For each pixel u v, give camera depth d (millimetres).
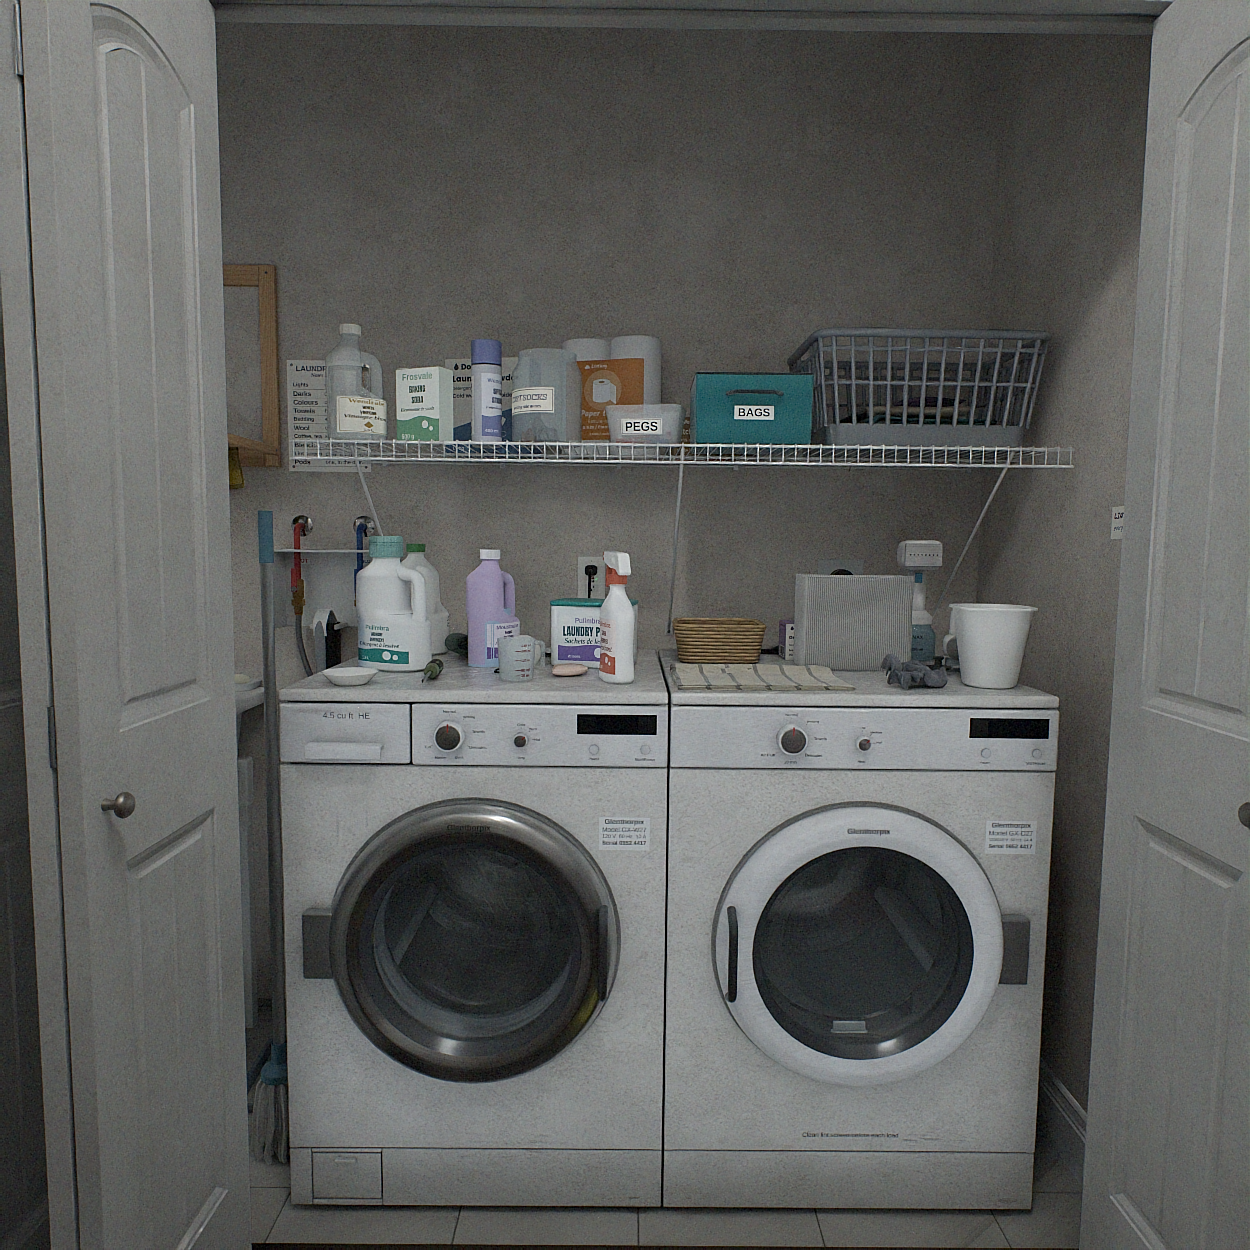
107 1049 1070
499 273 2254
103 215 1058
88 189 1014
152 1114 1181
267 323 2245
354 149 2225
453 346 2270
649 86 2215
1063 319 1883
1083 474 1794
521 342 2270
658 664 1929
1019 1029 1623
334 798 1579
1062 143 1895
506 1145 1639
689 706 1566
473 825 1537
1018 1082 1632
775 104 2220
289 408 2281
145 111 1138
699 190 2238
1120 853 1376
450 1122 1635
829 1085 1631
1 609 1231
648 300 2262
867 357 2277
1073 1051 1810
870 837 1541
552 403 1820
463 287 2257
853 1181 1651
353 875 1549
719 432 1817
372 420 1862
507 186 2235
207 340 1294
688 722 1563
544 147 2227
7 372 975
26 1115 1293
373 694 1560
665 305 2263
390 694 1560
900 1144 1642
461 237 2246
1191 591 1222
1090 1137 1455
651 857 1591
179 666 1237
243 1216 1447
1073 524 1832
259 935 2408
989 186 2240
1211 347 1185
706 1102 1633
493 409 1905
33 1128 1309
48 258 965
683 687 1598
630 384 2080
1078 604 1808
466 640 1965
